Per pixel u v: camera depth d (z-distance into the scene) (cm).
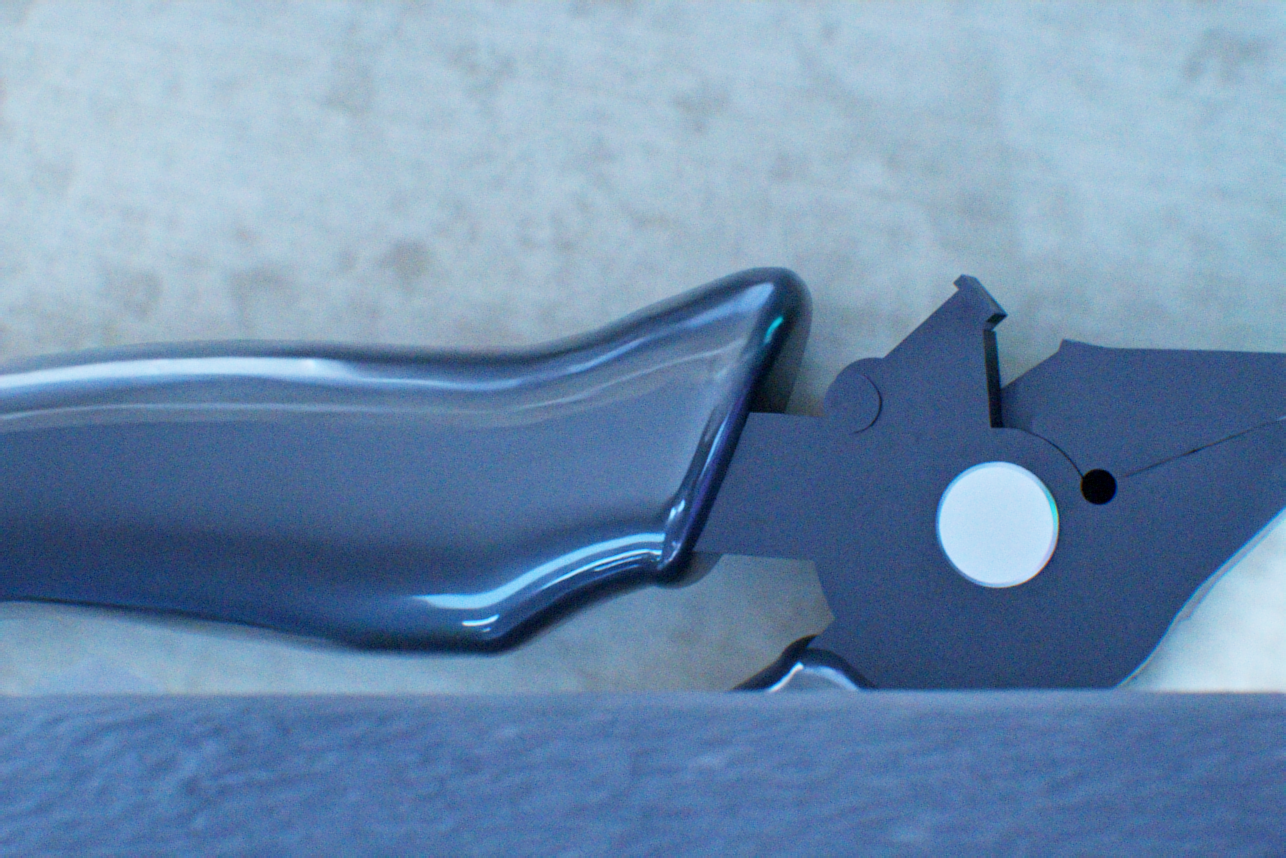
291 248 19.0
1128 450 16.0
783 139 17.8
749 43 17.9
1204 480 15.9
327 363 17.8
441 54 18.6
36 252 19.7
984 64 17.3
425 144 18.6
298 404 17.7
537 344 17.5
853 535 16.6
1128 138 17.0
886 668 16.5
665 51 18.1
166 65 19.3
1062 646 16.1
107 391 18.2
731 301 16.8
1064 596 16.1
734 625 17.8
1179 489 15.9
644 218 18.1
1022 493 16.1
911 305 17.5
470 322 18.5
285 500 17.6
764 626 17.7
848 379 16.6
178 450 17.9
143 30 19.4
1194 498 15.9
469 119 18.5
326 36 18.9
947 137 17.4
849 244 17.6
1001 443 16.3
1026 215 17.2
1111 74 17.1
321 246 18.9
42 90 19.7
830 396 16.6
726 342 16.7
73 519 18.2
